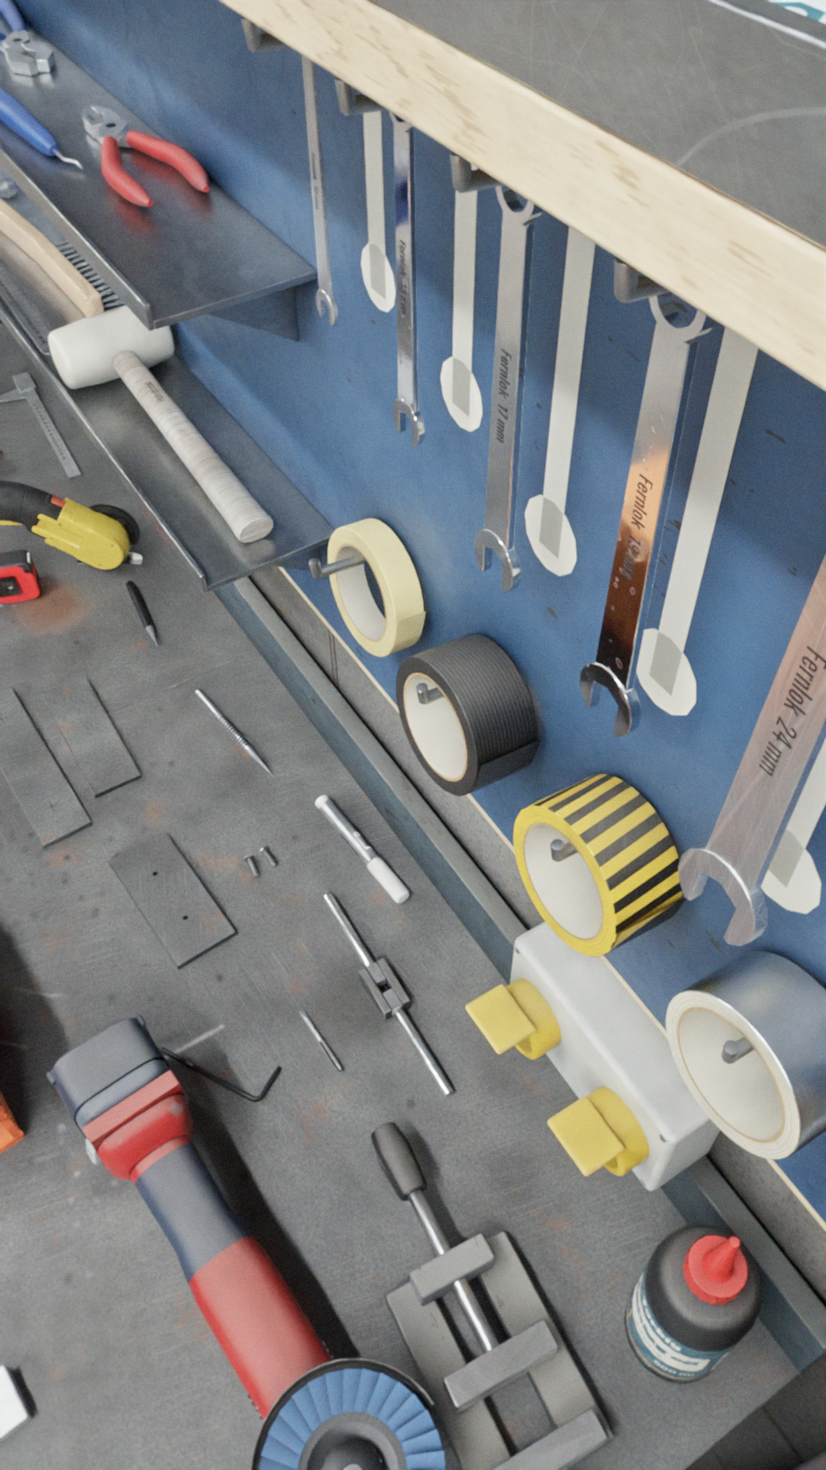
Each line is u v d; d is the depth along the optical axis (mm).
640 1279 761
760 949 604
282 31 270
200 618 1293
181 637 1274
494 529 585
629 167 188
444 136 231
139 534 1330
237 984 990
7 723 1186
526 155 210
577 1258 839
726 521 482
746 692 520
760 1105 599
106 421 1000
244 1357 746
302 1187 875
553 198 209
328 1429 701
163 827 1102
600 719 650
